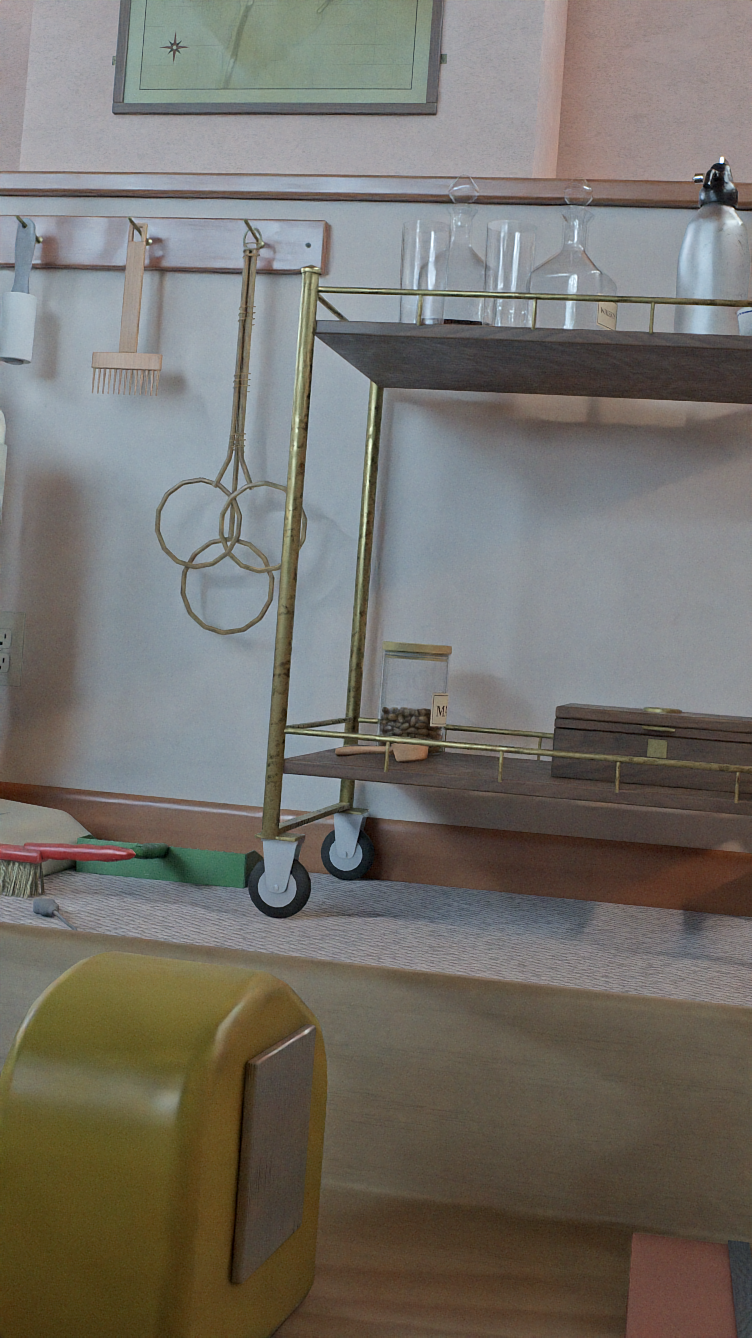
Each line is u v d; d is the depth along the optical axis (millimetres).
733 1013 356
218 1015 256
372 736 2069
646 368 2162
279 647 2086
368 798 2547
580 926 2226
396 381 2428
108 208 2630
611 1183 360
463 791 2518
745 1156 354
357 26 5304
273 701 2088
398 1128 369
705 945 2144
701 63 5679
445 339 2064
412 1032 368
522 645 2499
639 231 2462
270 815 2088
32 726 2657
